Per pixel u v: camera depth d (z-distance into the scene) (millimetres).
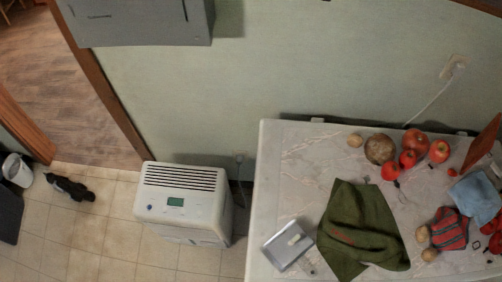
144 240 1679
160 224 1245
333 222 855
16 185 1803
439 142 918
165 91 1080
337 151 979
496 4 376
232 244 1678
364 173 945
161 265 1618
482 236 834
